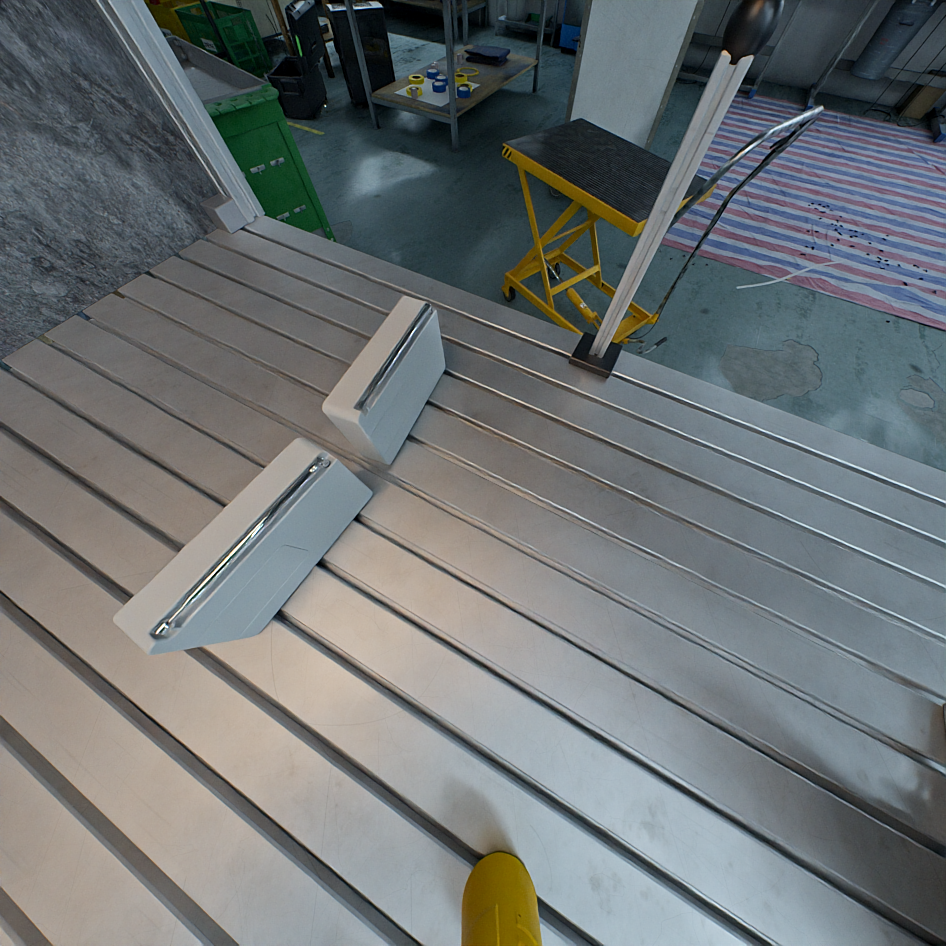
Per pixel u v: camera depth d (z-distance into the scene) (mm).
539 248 1320
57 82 335
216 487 316
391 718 239
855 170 2495
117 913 193
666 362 1534
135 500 308
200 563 192
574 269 1659
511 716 241
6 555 282
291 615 267
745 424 369
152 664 249
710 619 275
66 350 404
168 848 206
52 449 329
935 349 1625
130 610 180
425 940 192
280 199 1133
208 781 223
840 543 312
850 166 2521
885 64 2700
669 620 275
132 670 247
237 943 196
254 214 524
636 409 372
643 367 402
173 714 236
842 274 1885
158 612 180
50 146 348
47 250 375
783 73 3275
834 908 202
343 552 291
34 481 313
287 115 2631
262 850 207
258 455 333
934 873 210
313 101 2614
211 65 1077
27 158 339
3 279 358
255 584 224
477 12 3960
